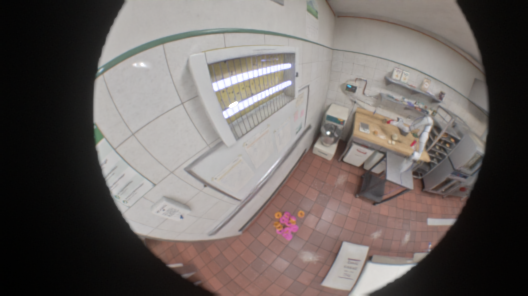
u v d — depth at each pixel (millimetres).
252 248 535
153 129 128
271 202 1177
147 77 93
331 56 1504
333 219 897
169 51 126
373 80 1329
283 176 1246
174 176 183
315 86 1190
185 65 182
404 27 611
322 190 1330
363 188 1072
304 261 407
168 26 92
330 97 1980
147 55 75
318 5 656
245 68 336
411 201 618
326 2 770
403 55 830
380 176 1273
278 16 392
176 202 158
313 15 649
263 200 936
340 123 1575
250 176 595
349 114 1887
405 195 778
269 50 317
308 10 568
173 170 182
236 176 477
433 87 625
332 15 1050
